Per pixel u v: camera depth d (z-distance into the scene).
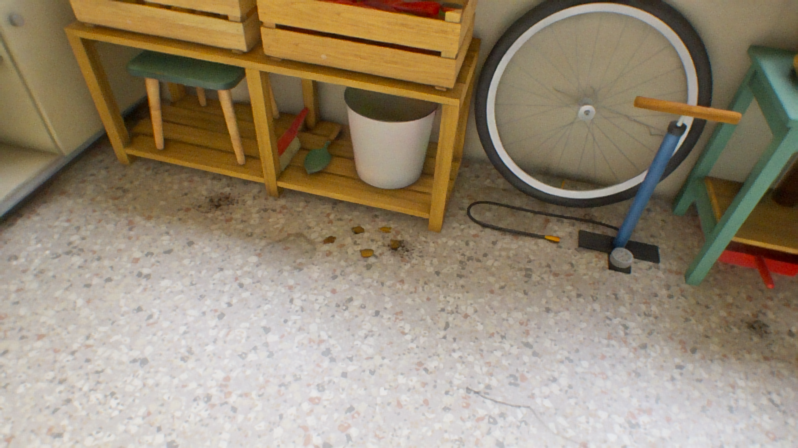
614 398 1.203
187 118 1.803
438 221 1.533
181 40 1.381
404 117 1.665
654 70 1.475
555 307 1.386
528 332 1.322
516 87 1.539
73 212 1.534
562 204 1.673
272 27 1.278
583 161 1.732
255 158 1.676
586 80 1.543
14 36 1.337
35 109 1.464
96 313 1.284
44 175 1.519
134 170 1.690
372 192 1.576
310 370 1.207
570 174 1.779
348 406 1.149
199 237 1.492
